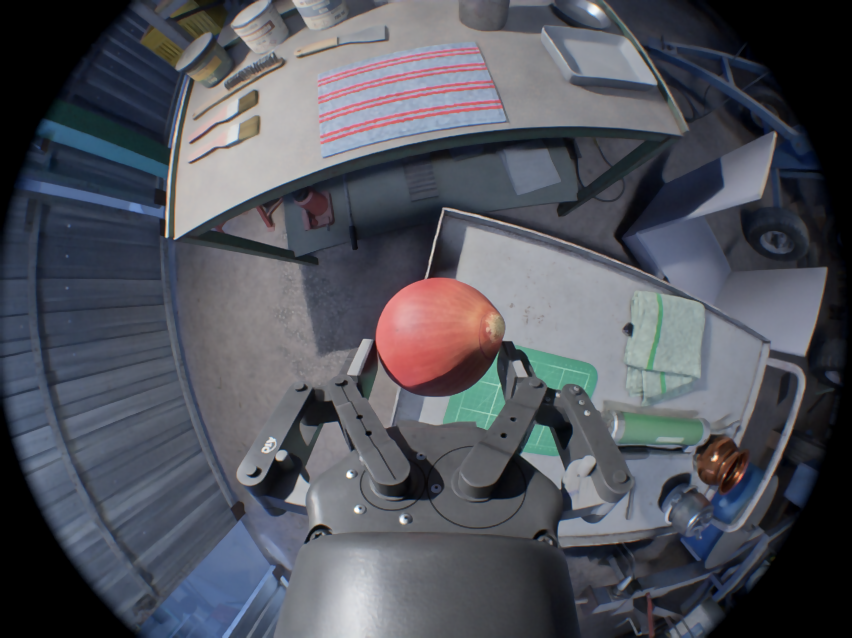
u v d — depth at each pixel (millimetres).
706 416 381
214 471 1296
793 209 771
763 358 334
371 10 380
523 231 376
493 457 76
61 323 522
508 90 378
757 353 351
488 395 420
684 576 568
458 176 936
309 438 114
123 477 673
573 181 894
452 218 408
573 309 400
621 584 692
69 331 568
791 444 704
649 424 349
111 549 394
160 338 1176
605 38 315
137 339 1003
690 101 913
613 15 303
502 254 405
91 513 388
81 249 640
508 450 80
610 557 1134
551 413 113
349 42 386
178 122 421
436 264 415
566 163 890
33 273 347
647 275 354
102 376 731
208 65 350
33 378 330
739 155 413
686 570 596
